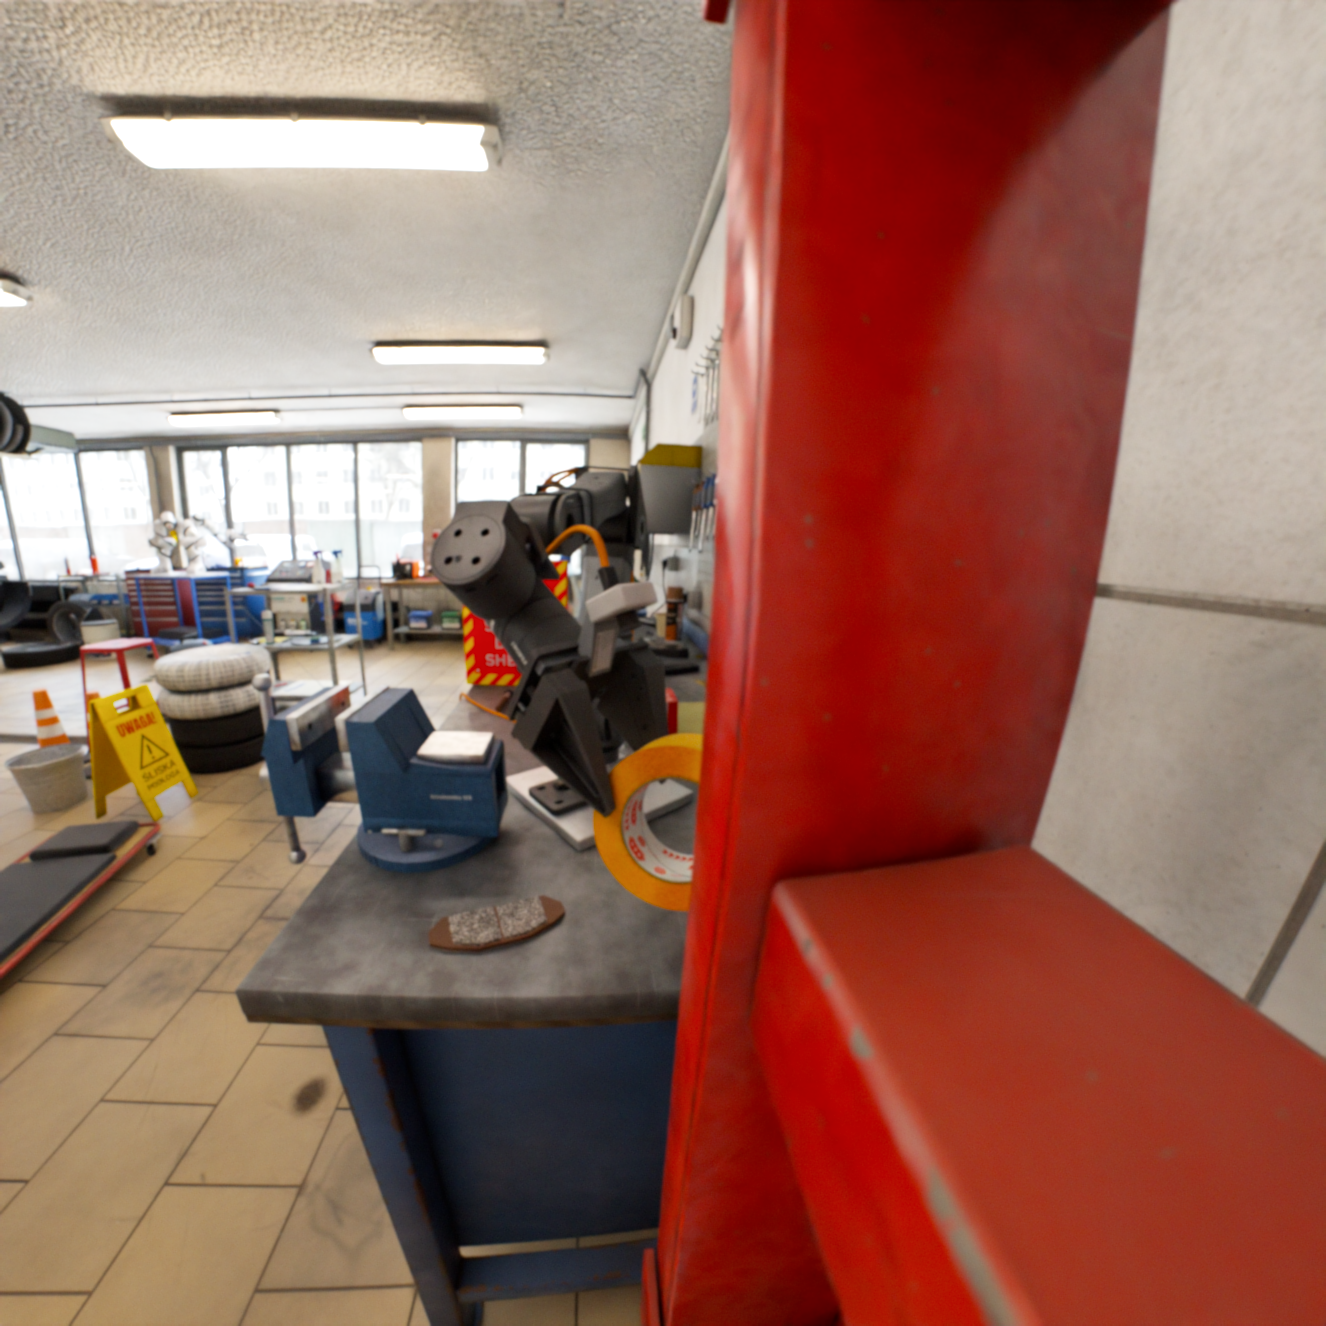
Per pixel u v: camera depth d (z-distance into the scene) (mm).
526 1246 688
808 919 105
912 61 83
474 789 523
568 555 441
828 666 114
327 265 1941
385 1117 411
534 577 367
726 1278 190
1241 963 230
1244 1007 72
